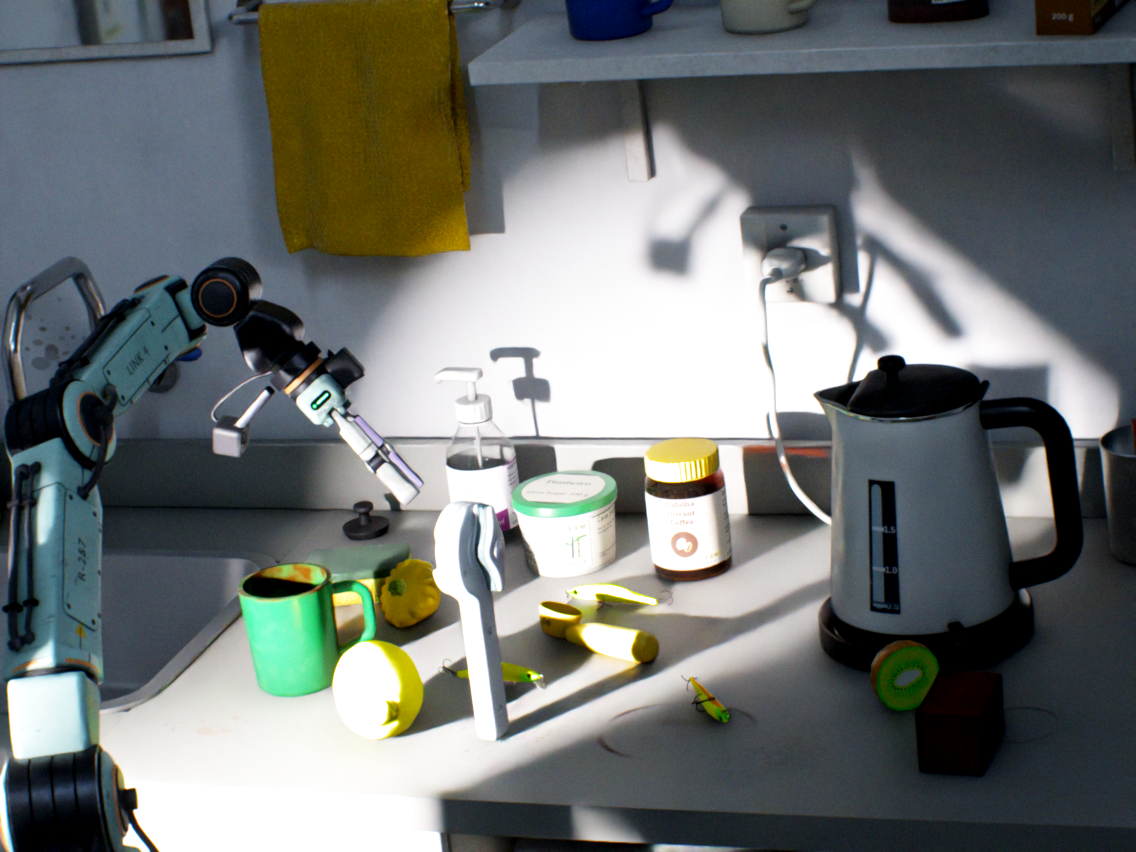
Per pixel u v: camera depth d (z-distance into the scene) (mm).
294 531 2796
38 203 2859
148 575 2770
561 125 2653
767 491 2682
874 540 2309
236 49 2730
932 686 2179
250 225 2791
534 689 2383
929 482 2285
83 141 2818
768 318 2654
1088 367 2572
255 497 2862
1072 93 2490
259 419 2864
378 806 2232
